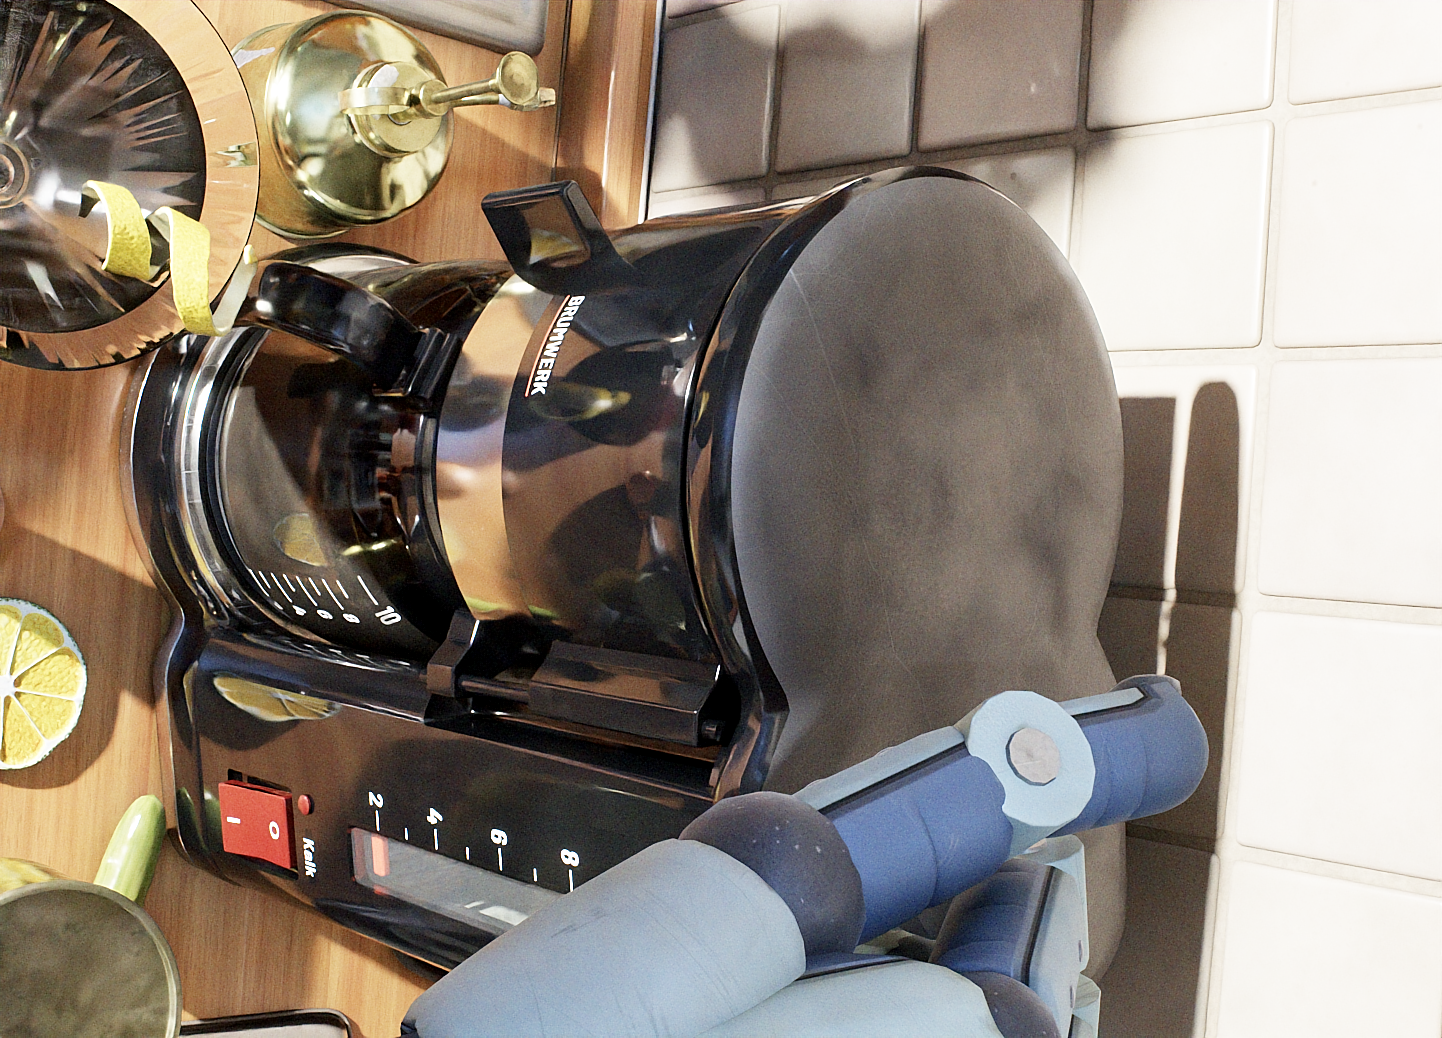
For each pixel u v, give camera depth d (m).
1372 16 0.527
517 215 0.508
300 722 0.584
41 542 0.640
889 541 0.447
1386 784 0.505
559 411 0.468
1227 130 0.562
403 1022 0.147
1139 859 0.565
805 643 0.430
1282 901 0.526
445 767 0.522
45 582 0.642
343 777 0.567
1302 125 0.542
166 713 0.659
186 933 0.683
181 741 0.650
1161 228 0.578
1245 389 0.551
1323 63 0.538
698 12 0.760
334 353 0.536
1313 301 0.535
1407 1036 0.493
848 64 0.689
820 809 0.162
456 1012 0.140
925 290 0.453
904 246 0.449
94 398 0.652
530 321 0.497
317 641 0.665
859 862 0.160
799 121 0.707
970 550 0.469
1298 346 0.539
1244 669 0.545
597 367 0.461
